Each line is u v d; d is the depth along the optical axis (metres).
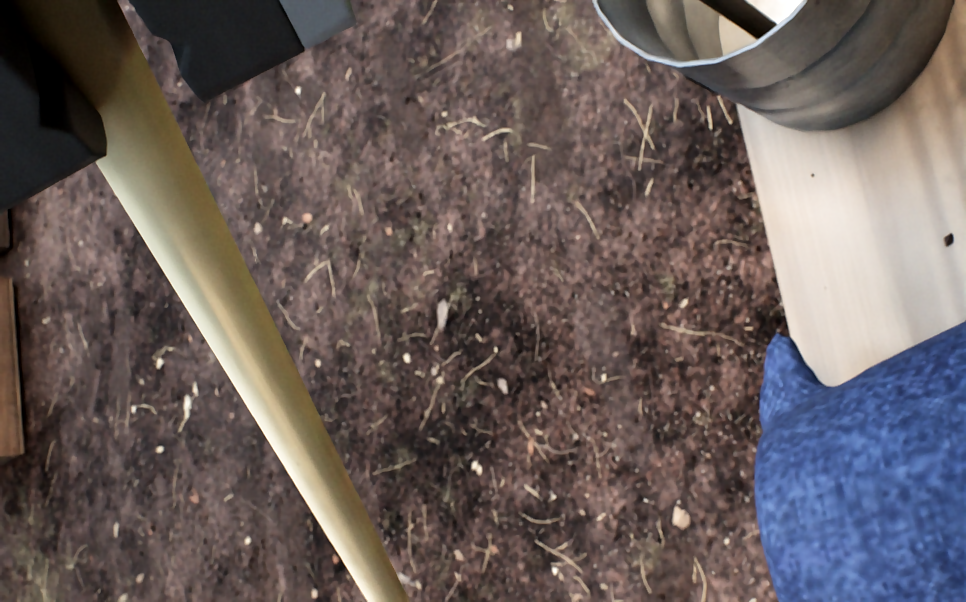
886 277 0.374
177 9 0.069
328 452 0.153
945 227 0.361
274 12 0.073
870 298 0.378
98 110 0.083
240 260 0.111
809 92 0.342
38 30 0.076
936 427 0.278
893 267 0.373
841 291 0.385
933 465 0.275
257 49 0.075
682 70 0.326
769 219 0.406
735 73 0.316
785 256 0.401
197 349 2.046
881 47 0.334
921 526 0.274
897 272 0.372
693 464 1.287
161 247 0.101
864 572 0.283
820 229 0.392
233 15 0.072
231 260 0.109
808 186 0.396
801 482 0.302
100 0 0.078
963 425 0.273
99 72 0.081
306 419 0.141
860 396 0.303
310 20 0.075
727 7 0.356
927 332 0.363
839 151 0.388
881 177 0.377
